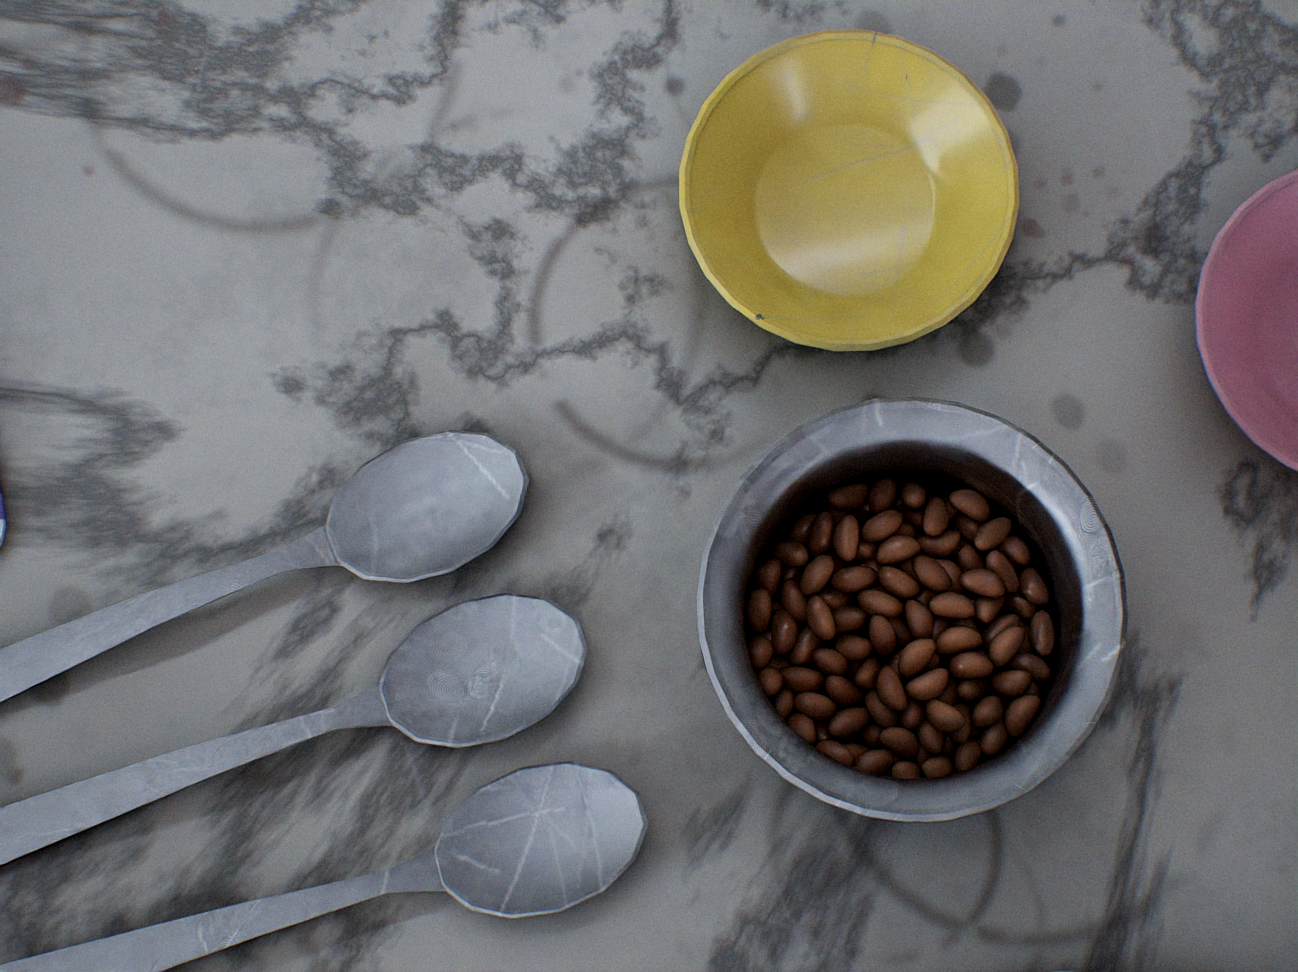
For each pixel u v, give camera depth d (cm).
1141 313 70.7
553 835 66.9
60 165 72.2
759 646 66.2
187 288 71.2
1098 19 72.9
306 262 71.4
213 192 71.9
